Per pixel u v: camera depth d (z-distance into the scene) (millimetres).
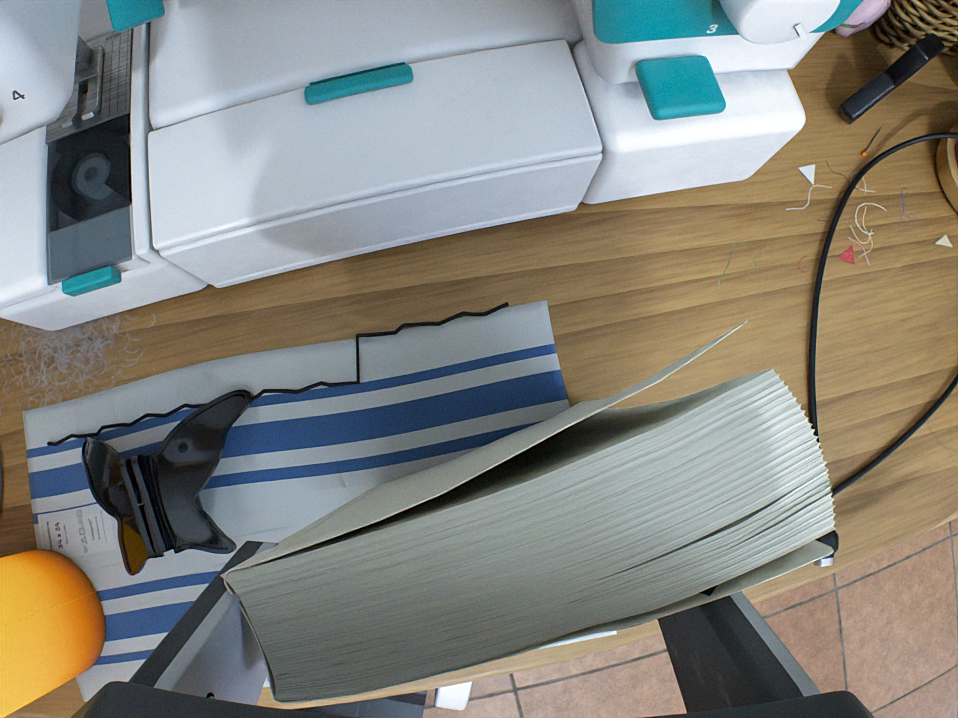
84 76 216
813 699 56
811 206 299
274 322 285
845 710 54
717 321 289
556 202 267
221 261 242
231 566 108
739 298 291
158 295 262
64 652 222
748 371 286
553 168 227
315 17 224
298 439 277
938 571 996
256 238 228
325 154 215
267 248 242
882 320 291
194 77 220
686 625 105
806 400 285
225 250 232
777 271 293
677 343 287
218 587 99
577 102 220
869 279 294
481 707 957
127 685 56
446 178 217
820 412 284
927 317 292
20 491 270
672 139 222
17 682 186
